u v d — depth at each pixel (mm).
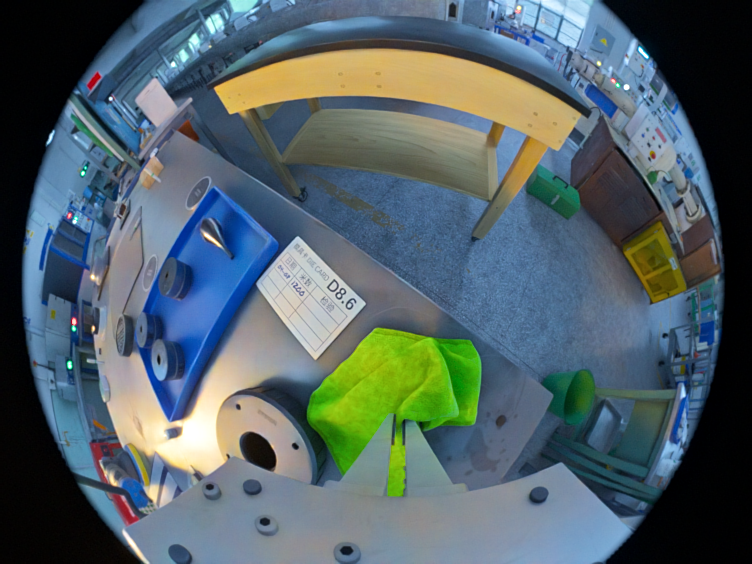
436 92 387
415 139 854
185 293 198
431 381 132
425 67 328
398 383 143
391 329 176
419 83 377
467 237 1095
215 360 180
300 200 1219
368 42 282
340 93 459
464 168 786
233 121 1809
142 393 172
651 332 678
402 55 312
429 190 1197
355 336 177
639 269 708
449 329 171
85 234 694
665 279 451
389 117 919
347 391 161
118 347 180
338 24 399
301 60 354
